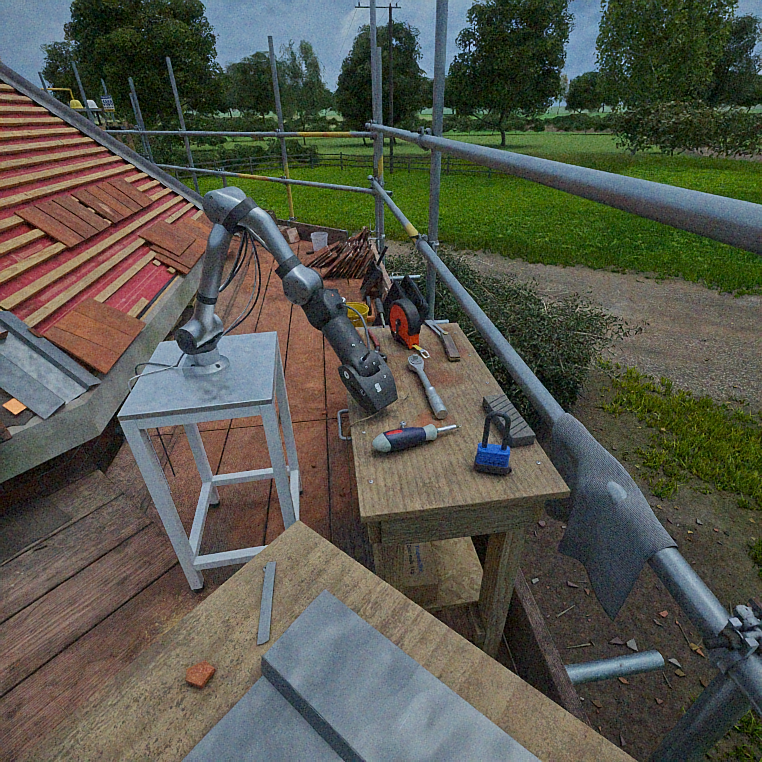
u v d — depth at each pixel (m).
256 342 1.274
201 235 3.451
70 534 1.533
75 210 2.470
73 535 1.529
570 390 5.441
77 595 1.336
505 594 0.968
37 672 1.150
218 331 1.120
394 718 0.364
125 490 1.711
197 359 1.107
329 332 0.910
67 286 2.032
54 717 1.063
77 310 1.911
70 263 2.126
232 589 0.496
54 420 1.553
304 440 1.957
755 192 22.208
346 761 0.359
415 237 2.167
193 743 0.374
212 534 1.525
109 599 1.324
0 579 1.386
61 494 1.697
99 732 0.381
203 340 1.071
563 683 0.913
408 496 0.744
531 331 4.763
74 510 1.627
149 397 1.032
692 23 43.637
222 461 1.847
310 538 0.554
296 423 2.067
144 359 2.149
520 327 4.795
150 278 2.562
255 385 1.071
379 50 3.388
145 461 1.047
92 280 2.151
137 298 2.324
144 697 0.404
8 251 1.905
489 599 0.996
